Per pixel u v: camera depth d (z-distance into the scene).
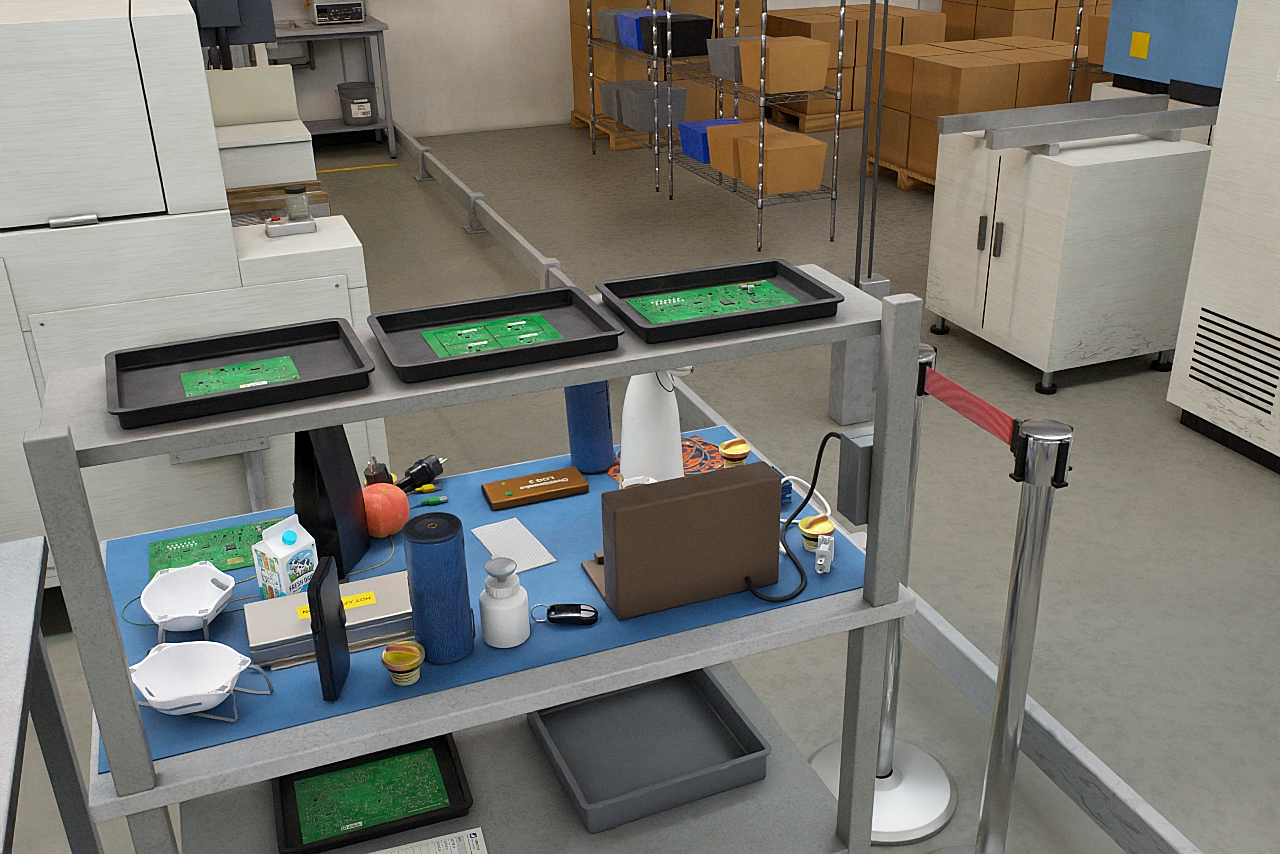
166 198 2.809
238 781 1.355
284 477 3.161
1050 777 2.494
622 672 1.499
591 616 1.584
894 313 1.436
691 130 6.779
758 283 1.580
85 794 1.959
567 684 1.476
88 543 1.185
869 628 1.654
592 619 1.583
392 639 1.563
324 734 1.398
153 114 2.728
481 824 1.884
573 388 1.920
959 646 2.745
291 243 3.023
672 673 1.529
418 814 1.902
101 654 1.235
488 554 1.757
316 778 1.980
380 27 8.027
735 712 2.034
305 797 1.940
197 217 2.831
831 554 1.695
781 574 1.692
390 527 1.784
